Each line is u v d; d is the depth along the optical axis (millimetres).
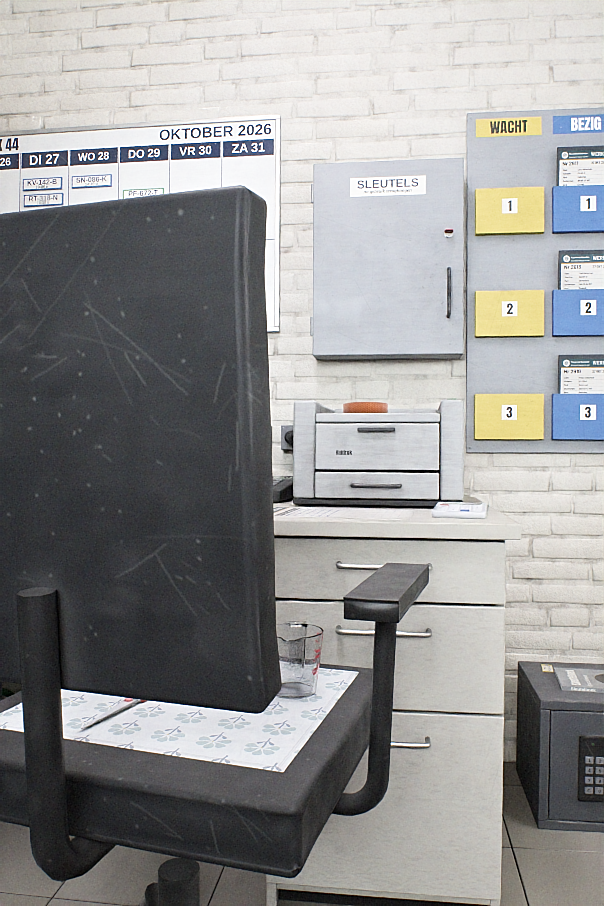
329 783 778
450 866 1267
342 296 1918
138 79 2091
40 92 2134
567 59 1940
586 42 1933
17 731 850
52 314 653
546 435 1940
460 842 1265
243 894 1374
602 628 1940
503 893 1379
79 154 2100
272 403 2051
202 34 2067
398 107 1997
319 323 1927
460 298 1879
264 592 639
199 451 624
